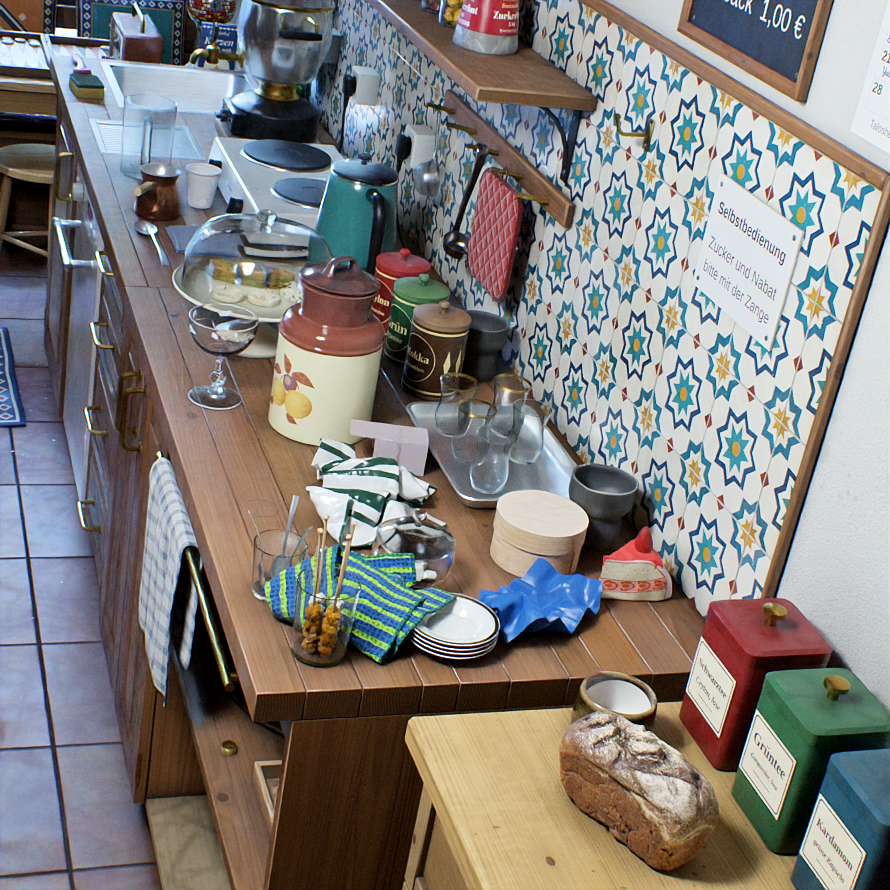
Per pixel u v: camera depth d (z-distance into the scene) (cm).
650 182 212.3
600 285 227.0
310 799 177.9
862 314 167.8
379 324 222.6
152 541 222.7
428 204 299.4
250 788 216.2
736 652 165.0
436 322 238.0
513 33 242.7
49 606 332.5
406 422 234.8
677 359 204.8
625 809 153.4
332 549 182.9
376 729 176.0
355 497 201.8
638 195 215.8
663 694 186.9
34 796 279.1
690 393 201.4
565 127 239.4
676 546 204.6
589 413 230.1
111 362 308.3
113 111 354.9
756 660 163.2
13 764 285.8
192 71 397.4
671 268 206.4
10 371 427.6
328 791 178.2
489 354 250.1
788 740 155.5
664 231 208.4
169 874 250.9
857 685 160.3
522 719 172.2
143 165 296.1
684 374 203.0
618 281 221.4
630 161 218.2
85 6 508.3
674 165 205.9
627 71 219.4
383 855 185.5
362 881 186.5
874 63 164.4
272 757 223.0
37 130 496.2
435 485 218.3
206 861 254.9
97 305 328.8
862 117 166.2
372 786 179.8
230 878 201.6
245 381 238.3
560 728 171.9
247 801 213.7
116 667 286.7
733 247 190.6
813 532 176.2
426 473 221.1
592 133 230.1
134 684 266.6
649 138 212.2
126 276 268.1
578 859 153.1
